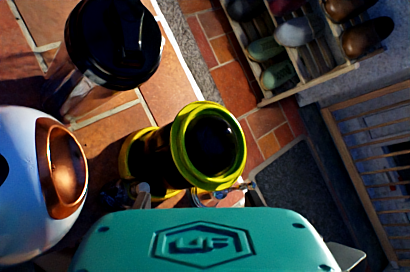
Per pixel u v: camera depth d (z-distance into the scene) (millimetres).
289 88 1708
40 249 313
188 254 135
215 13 1570
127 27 332
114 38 337
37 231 277
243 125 1531
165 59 616
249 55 1494
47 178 259
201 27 1512
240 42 1522
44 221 273
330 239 1674
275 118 1644
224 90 1512
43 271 169
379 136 1700
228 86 1528
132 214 174
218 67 1519
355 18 1309
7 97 470
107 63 331
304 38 1358
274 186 1549
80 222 489
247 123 1547
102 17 335
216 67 1514
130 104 565
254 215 171
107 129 536
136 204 224
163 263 127
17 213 255
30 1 511
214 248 140
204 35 1511
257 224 160
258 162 1536
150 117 580
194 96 634
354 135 1772
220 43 1551
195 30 1490
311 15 1440
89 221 496
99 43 329
